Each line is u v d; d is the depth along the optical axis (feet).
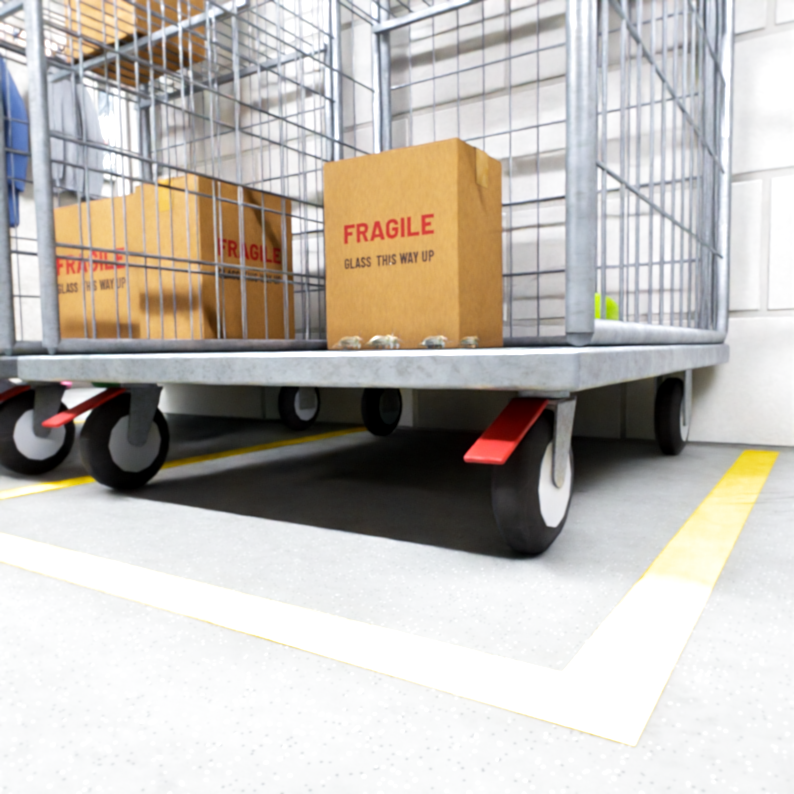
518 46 4.307
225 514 2.442
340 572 1.783
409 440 4.340
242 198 4.163
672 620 1.431
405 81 4.763
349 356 1.842
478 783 0.909
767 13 3.578
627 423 4.110
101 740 1.025
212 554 1.960
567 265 1.606
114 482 2.825
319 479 3.076
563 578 1.708
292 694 1.153
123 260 4.747
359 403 5.178
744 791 0.884
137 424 2.876
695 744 0.990
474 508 2.469
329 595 1.616
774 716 1.060
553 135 4.229
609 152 4.055
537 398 1.867
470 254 3.695
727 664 1.235
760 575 1.705
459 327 3.606
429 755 0.974
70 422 3.406
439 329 3.662
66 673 1.243
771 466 3.200
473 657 1.275
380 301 3.846
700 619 1.439
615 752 0.973
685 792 0.884
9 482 3.129
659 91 3.882
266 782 0.919
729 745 0.986
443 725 1.051
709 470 3.136
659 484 2.840
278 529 2.224
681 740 1.000
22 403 3.206
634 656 1.268
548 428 1.843
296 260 5.411
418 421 4.908
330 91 4.943
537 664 1.247
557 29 4.167
